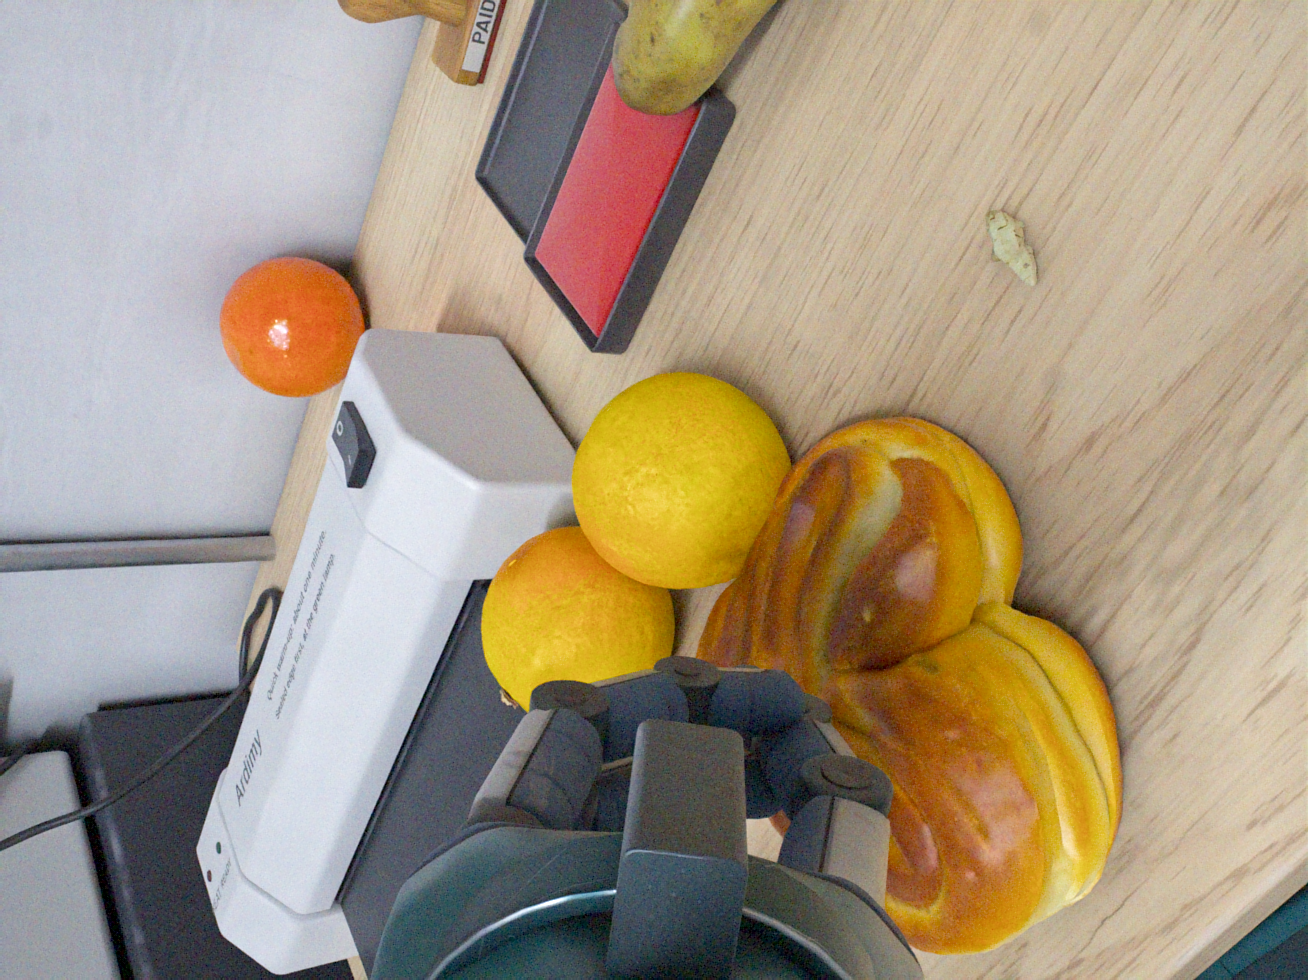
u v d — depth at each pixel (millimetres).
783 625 361
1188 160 304
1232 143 295
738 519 383
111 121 596
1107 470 323
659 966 140
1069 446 332
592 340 492
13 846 771
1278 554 288
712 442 381
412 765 568
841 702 335
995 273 351
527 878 155
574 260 499
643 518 381
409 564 502
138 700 882
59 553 736
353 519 513
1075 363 330
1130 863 320
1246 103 292
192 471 764
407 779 572
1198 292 303
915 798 314
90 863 784
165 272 664
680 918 138
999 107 349
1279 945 781
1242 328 294
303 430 773
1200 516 303
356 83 642
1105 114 322
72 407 694
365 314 695
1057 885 307
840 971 150
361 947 618
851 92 394
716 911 137
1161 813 313
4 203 599
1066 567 334
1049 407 337
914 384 375
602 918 151
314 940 646
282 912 630
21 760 819
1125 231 318
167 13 575
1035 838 299
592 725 220
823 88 404
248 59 607
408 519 488
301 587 562
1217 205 298
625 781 237
